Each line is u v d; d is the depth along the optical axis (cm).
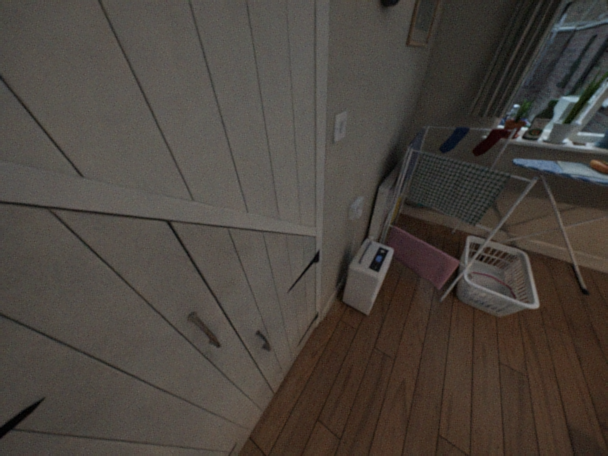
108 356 30.9
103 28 19.9
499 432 100.0
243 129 37.4
